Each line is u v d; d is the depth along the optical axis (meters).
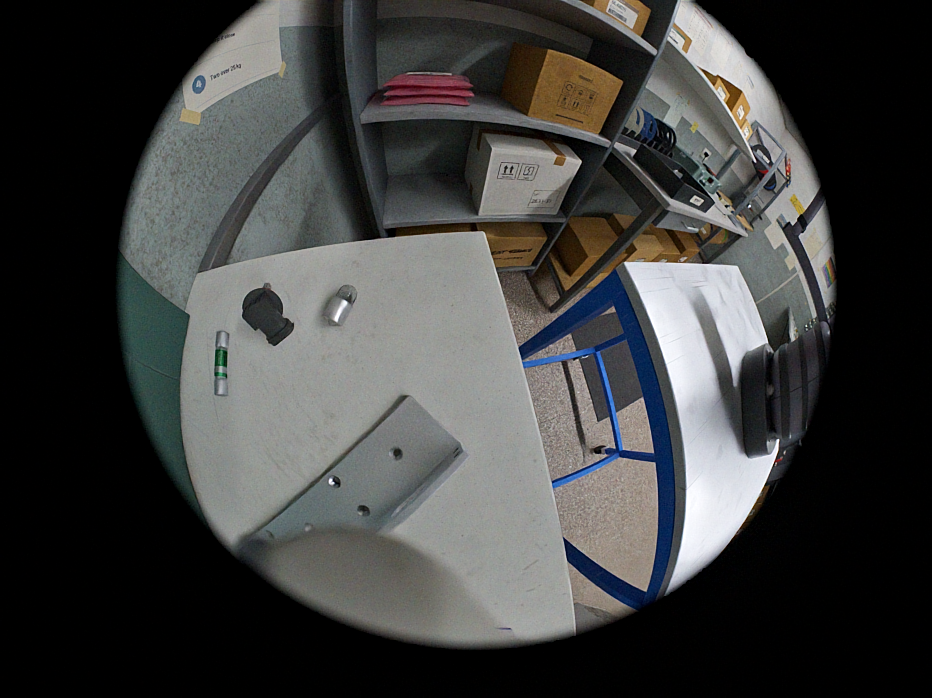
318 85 0.348
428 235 0.188
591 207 1.357
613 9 0.182
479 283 0.171
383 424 0.107
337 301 0.128
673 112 0.662
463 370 0.136
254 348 0.112
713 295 0.228
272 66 0.150
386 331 0.140
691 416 0.130
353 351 0.129
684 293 0.211
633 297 0.200
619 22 0.217
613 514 0.665
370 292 0.152
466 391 0.129
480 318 0.156
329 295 0.145
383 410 0.115
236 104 0.119
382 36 0.368
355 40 0.234
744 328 0.212
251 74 0.113
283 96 0.228
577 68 0.368
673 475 0.113
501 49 0.486
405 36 0.391
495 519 0.089
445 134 0.780
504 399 0.130
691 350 0.169
